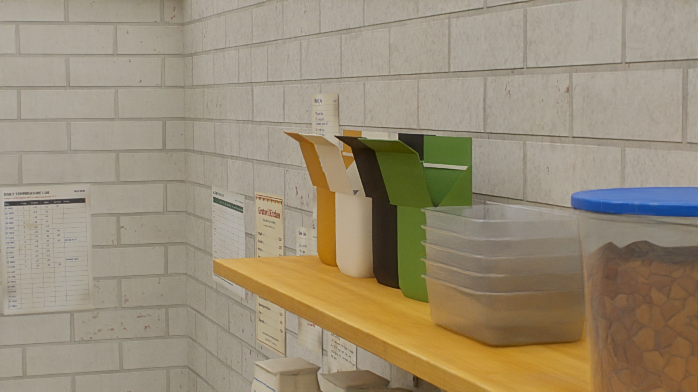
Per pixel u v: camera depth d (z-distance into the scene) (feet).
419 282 5.193
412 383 6.435
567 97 4.971
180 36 11.165
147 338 11.231
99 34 10.968
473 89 5.754
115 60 11.019
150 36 11.092
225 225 9.958
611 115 4.675
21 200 10.858
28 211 10.880
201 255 10.748
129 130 11.086
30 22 10.801
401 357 4.251
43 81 10.858
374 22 6.876
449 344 4.301
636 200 3.323
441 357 4.086
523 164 5.325
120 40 11.021
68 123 10.937
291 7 8.242
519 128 5.350
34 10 10.805
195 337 11.035
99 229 11.061
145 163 11.141
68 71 10.912
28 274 10.909
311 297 5.341
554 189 5.085
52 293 10.975
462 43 5.849
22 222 10.871
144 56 11.087
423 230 5.155
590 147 4.819
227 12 9.746
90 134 10.994
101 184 11.044
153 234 11.195
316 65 7.803
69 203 10.973
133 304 11.180
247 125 9.300
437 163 5.342
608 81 4.689
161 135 11.167
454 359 4.053
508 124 5.443
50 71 10.870
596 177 4.785
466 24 5.804
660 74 4.376
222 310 10.129
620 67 4.610
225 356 10.078
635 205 3.249
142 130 11.118
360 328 4.620
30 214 10.886
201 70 10.577
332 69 7.530
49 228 10.938
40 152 10.884
